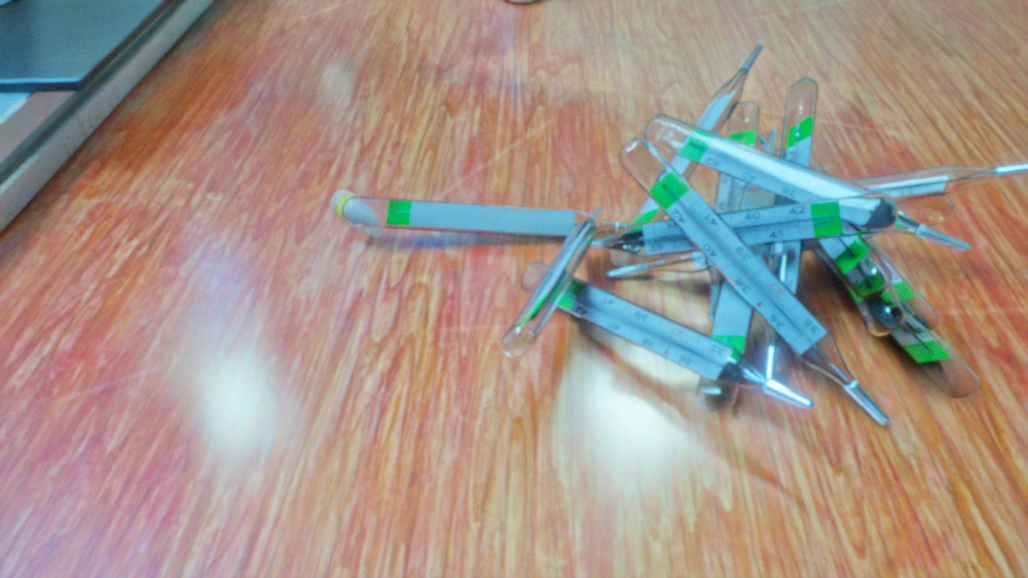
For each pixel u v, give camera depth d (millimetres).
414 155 462
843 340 332
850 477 279
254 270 382
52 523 275
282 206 425
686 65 544
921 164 437
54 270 387
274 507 277
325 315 355
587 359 329
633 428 300
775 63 542
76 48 464
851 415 301
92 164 466
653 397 311
